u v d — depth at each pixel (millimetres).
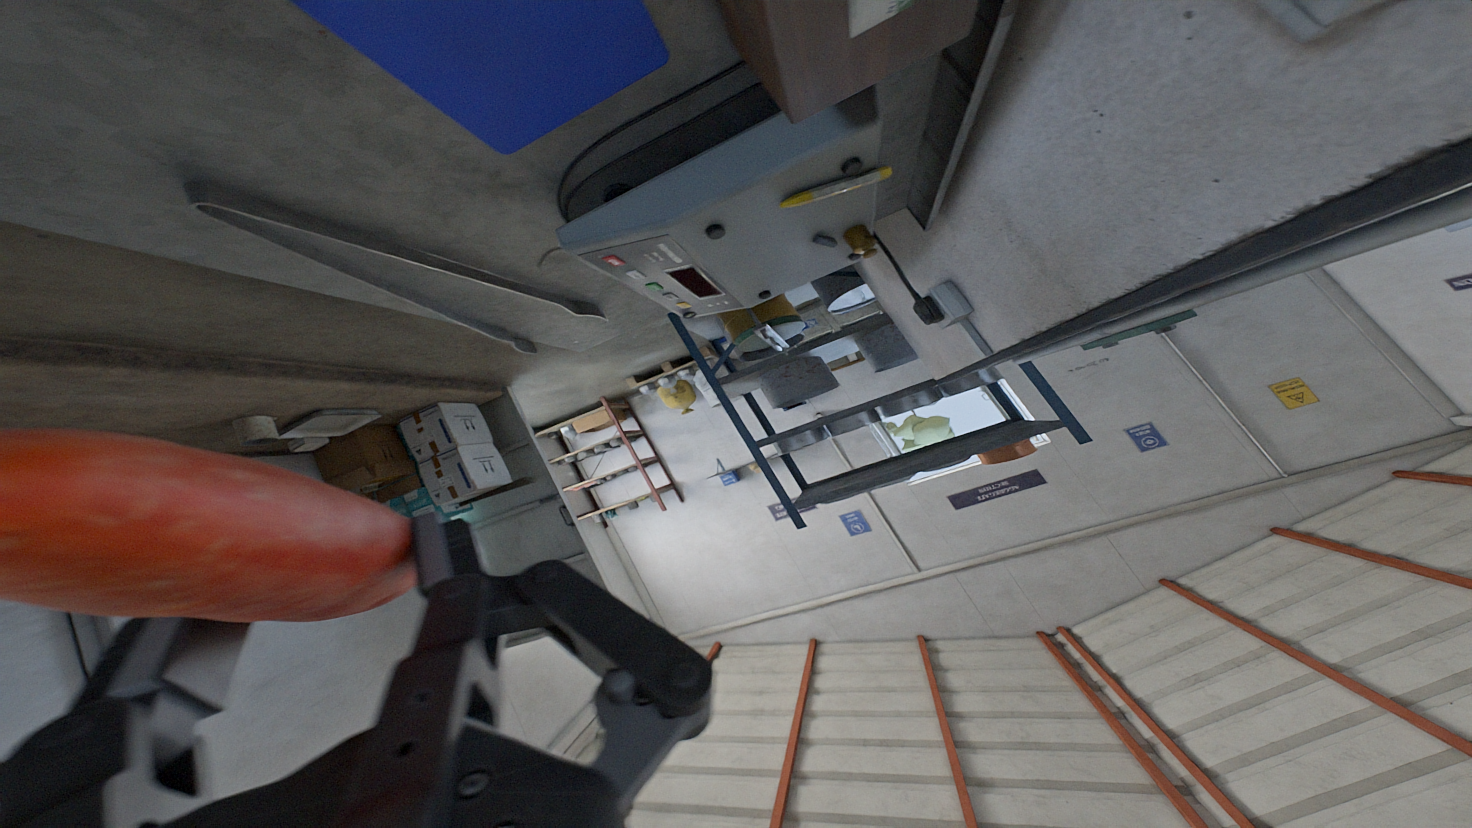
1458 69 166
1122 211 344
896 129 453
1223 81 234
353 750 72
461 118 280
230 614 74
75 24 186
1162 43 249
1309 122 213
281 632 1941
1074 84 315
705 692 82
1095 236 386
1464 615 1966
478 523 2751
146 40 199
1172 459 3166
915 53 258
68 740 69
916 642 3480
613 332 732
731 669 3497
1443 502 2540
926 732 2506
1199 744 2075
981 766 2219
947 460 1374
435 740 69
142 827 64
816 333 3305
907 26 237
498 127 295
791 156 337
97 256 1003
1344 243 254
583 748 2811
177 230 293
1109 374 3293
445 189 334
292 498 65
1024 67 345
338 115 257
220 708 90
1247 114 233
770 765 2434
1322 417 2972
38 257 959
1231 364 3113
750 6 218
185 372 1422
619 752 77
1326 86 200
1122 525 3193
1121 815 1865
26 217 253
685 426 4116
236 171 268
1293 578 2606
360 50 227
